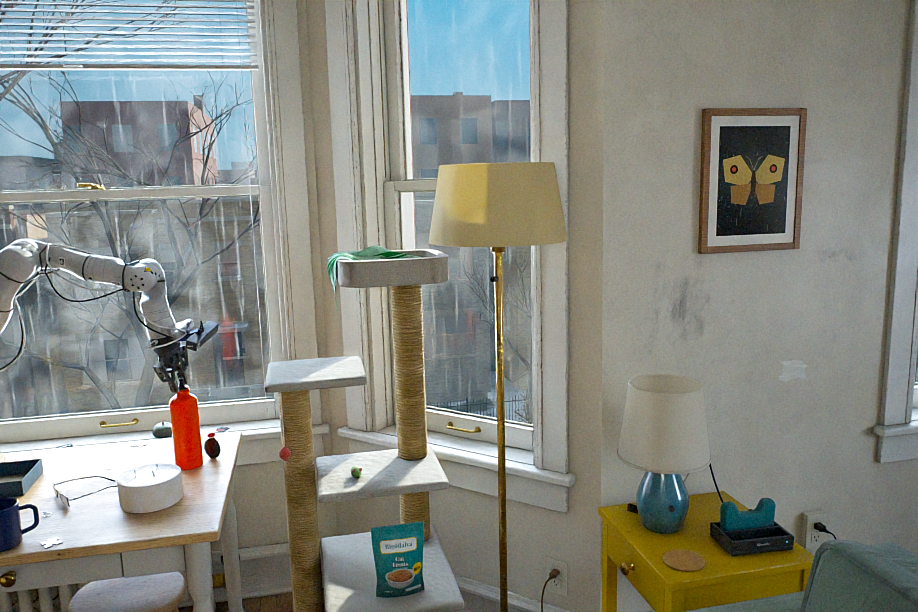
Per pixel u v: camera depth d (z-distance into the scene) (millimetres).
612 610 2075
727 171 1993
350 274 1857
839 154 2077
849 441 2247
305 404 2045
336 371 1965
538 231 1739
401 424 2121
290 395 2022
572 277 2027
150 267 1845
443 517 2422
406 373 2086
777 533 1831
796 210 2054
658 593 1738
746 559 1752
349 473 2050
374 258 1974
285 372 1974
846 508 2287
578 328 2042
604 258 1970
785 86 2006
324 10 2361
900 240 2146
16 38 2257
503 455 1987
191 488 1873
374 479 2000
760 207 2033
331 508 2699
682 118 1954
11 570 1600
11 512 1564
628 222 1969
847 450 2251
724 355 2100
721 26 1937
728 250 2027
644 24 1889
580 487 2118
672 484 1867
